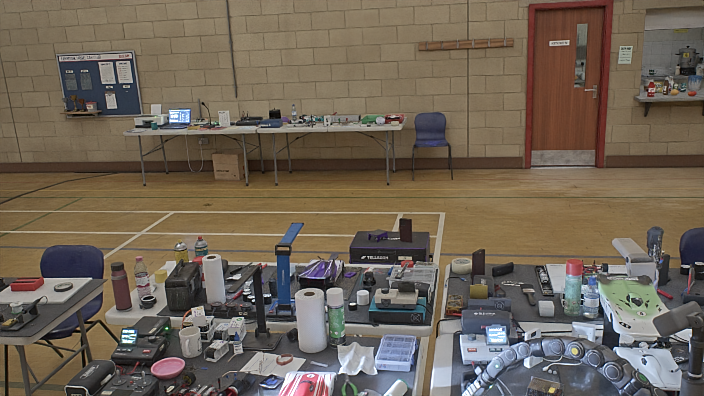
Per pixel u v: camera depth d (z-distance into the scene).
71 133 9.342
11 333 2.756
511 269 3.114
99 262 3.693
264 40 8.429
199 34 8.566
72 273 3.738
